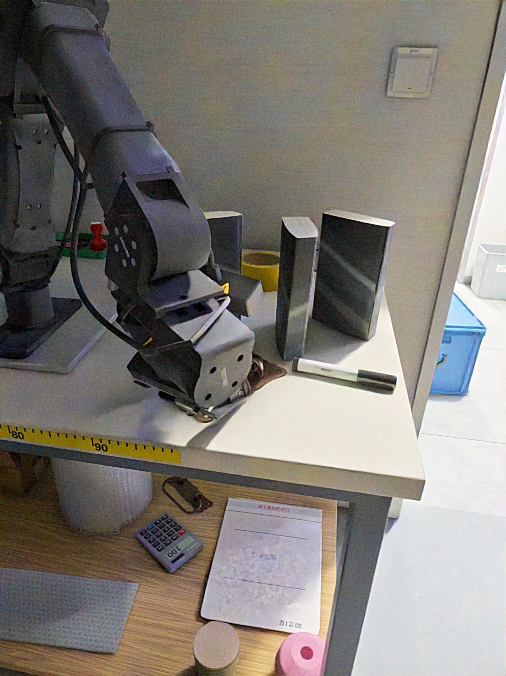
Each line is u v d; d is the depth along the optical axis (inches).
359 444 19.74
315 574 41.43
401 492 18.45
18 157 19.66
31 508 47.46
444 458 65.71
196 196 43.48
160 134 41.57
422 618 45.16
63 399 22.01
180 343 13.59
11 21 14.85
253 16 36.43
